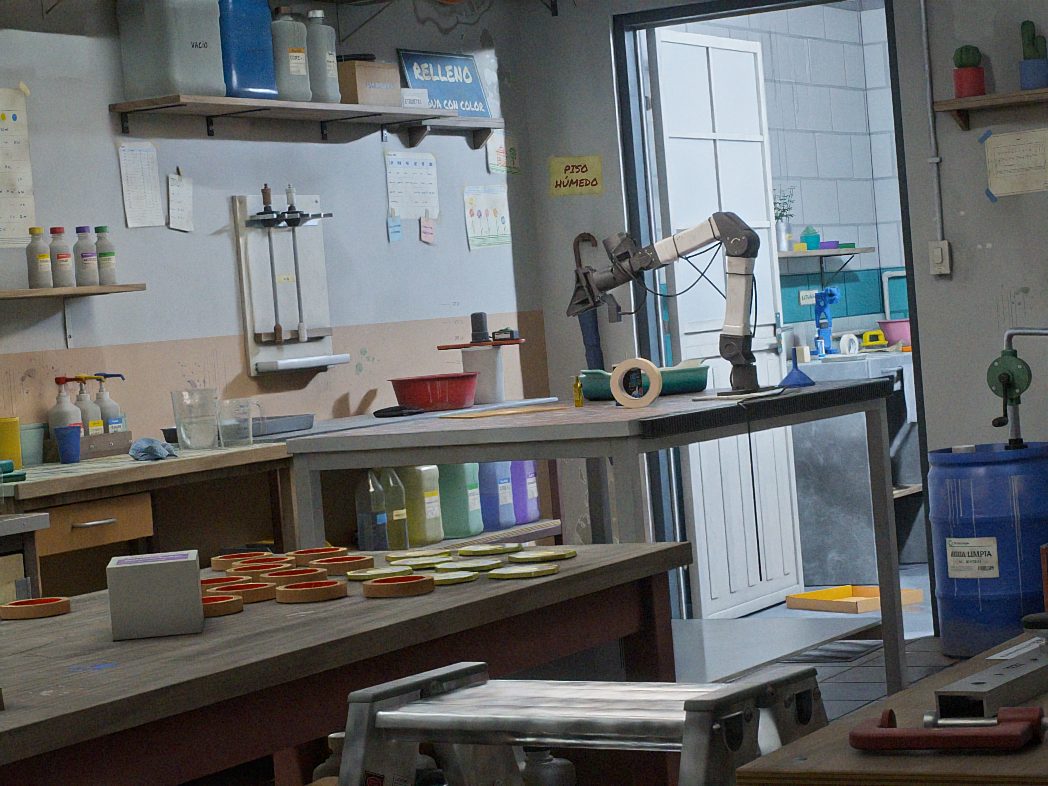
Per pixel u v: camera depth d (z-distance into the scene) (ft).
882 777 5.502
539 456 18.978
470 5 27.601
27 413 20.934
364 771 8.303
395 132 26.132
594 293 21.376
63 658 10.345
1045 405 25.888
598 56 28.083
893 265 37.529
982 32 25.952
